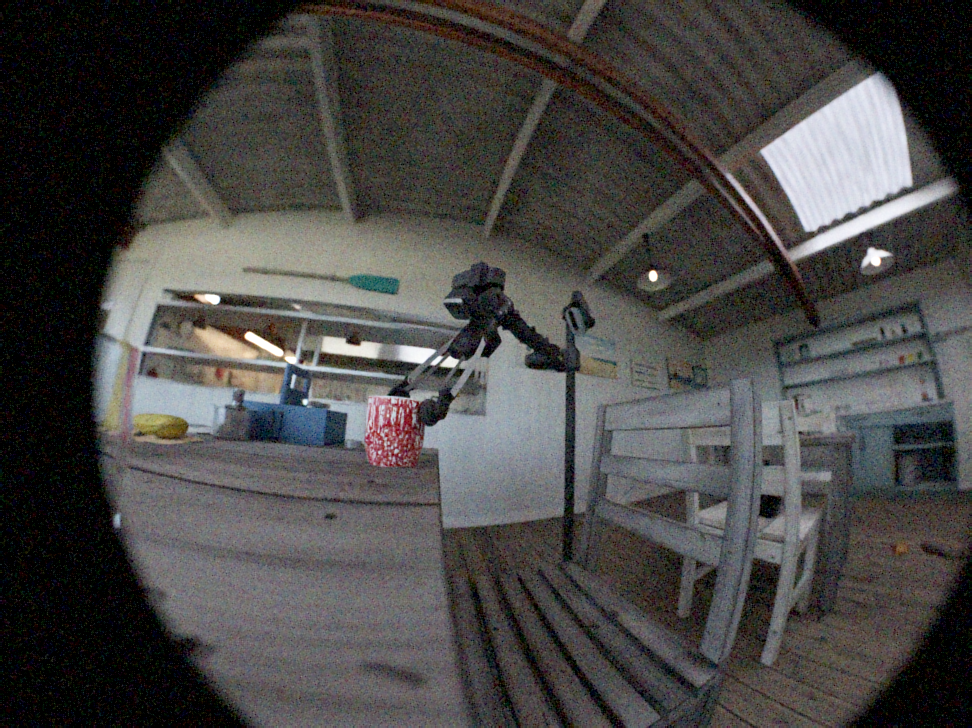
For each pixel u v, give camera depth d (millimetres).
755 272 2053
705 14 442
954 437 703
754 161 1148
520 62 520
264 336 3021
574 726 145
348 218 1593
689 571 764
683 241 2107
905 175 585
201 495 67
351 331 1735
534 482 2106
